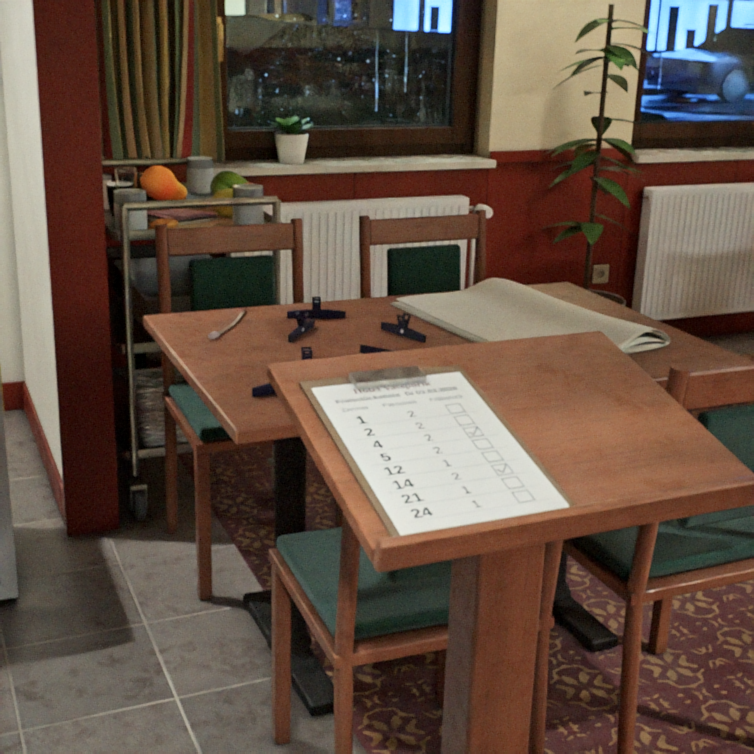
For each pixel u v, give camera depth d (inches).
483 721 58.94
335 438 52.11
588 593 116.97
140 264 144.60
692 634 109.88
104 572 118.24
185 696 97.76
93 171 114.64
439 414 54.93
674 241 195.68
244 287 121.36
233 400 84.00
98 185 115.26
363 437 52.43
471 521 48.03
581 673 102.89
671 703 98.85
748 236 201.70
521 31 176.92
